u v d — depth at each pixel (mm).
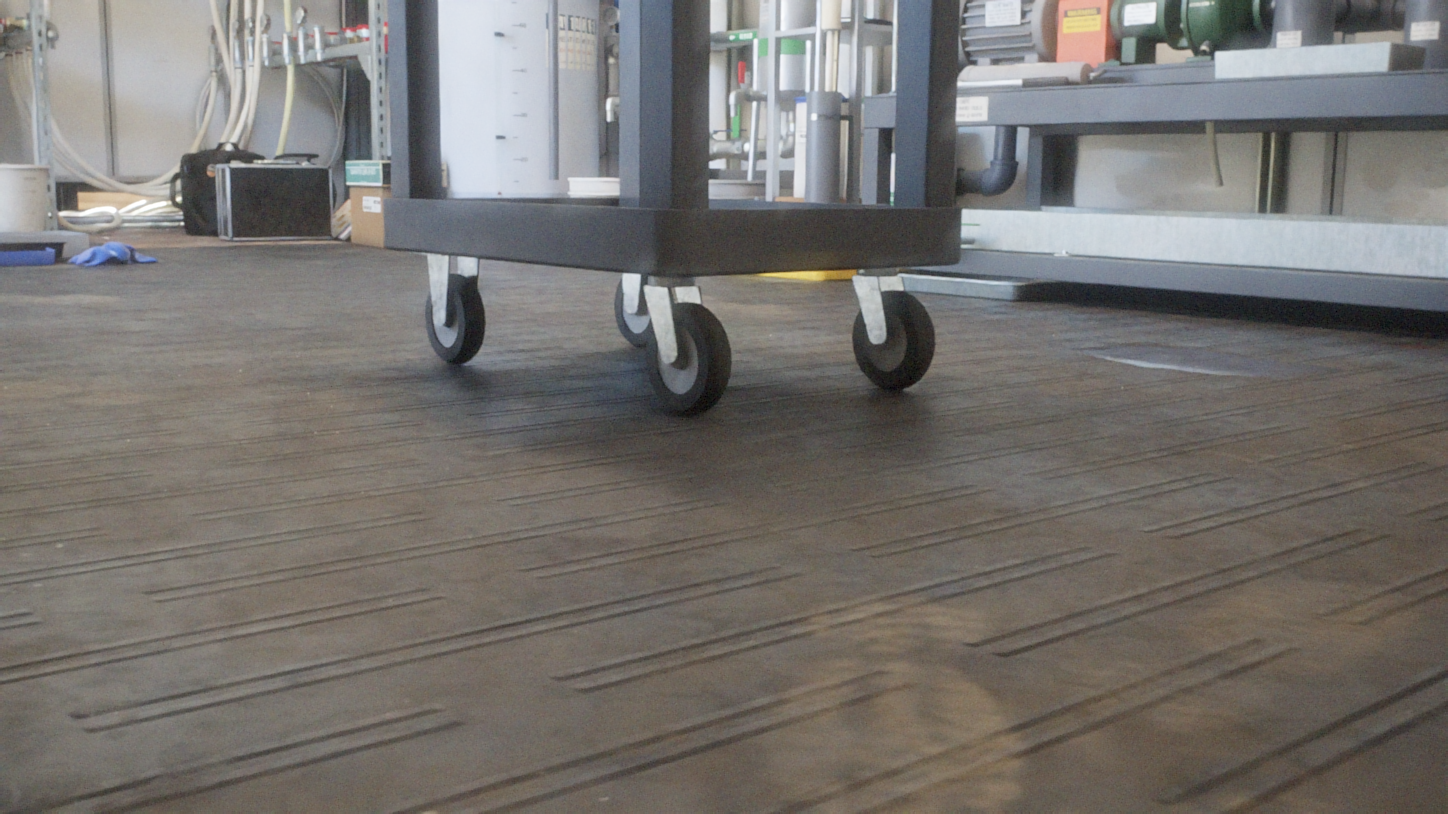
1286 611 876
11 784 608
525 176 4930
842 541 1035
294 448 1358
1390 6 2949
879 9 4267
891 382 1755
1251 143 3406
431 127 1919
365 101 6923
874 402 1675
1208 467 1316
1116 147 3700
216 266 3936
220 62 6454
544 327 2453
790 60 4057
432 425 1491
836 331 2441
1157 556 1002
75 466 1264
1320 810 598
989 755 653
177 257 4329
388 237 1942
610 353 2107
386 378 1827
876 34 3702
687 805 598
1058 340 2343
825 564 973
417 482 1216
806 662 776
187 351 2078
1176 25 3031
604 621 843
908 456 1353
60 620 831
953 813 593
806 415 1579
